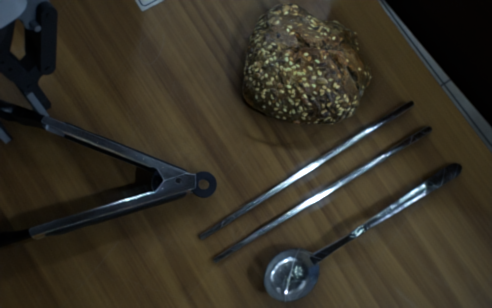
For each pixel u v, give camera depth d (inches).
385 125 20.34
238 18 20.68
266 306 18.24
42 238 17.91
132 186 18.66
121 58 19.73
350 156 19.88
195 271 18.23
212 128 19.51
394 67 20.96
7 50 15.63
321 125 20.04
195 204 18.77
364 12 21.38
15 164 18.38
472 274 19.36
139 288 17.89
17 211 18.03
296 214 19.12
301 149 19.72
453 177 19.97
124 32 19.98
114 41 19.85
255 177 19.26
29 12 15.53
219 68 20.10
